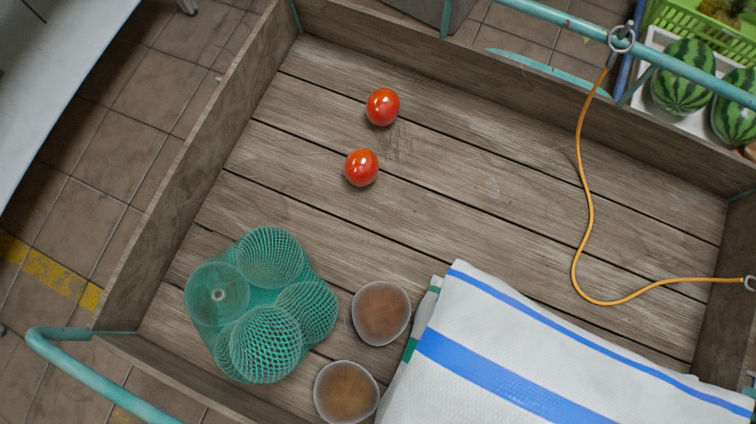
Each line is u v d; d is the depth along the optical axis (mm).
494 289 609
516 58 943
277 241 779
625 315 856
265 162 943
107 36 1346
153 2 1660
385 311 747
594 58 1573
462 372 566
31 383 1298
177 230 864
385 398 744
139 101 1545
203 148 840
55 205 1450
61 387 1296
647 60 661
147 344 810
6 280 1383
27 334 558
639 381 554
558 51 1581
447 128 959
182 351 846
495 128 958
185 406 1285
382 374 833
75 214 1440
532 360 558
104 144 1504
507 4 684
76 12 1378
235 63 834
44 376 1304
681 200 914
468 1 1500
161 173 1474
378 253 891
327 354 843
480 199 918
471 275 628
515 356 559
